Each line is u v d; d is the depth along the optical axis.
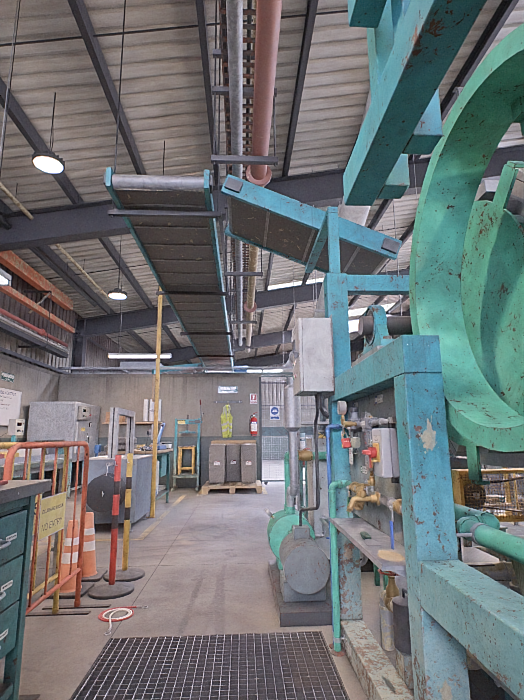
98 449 8.901
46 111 4.710
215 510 6.186
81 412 7.998
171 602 2.728
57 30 3.867
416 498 1.252
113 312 11.272
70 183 5.908
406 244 10.440
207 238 3.778
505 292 1.508
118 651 2.115
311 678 1.867
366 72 4.978
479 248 1.673
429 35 0.521
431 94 0.611
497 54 1.061
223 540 4.367
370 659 1.807
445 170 1.413
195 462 9.191
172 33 4.090
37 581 3.159
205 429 9.330
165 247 3.947
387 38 0.892
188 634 2.280
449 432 1.915
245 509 6.246
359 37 4.536
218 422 9.372
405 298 15.122
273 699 1.709
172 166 6.047
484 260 1.639
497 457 1.691
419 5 0.520
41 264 8.118
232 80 2.510
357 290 2.551
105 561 3.659
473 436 1.170
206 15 3.977
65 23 3.819
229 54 2.350
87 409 8.282
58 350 8.942
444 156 1.375
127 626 2.385
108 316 11.035
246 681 1.851
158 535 4.623
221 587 2.993
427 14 0.498
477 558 3.261
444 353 1.488
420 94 0.610
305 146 6.096
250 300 6.034
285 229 3.192
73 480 8.989
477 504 3.028
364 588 2.944
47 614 2.541
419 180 6.614
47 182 5.900
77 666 1.970
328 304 2.503
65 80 4.378
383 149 0.727
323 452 3.352
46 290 8.361
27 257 7.765
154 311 11.125
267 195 3.004
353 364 1.942
